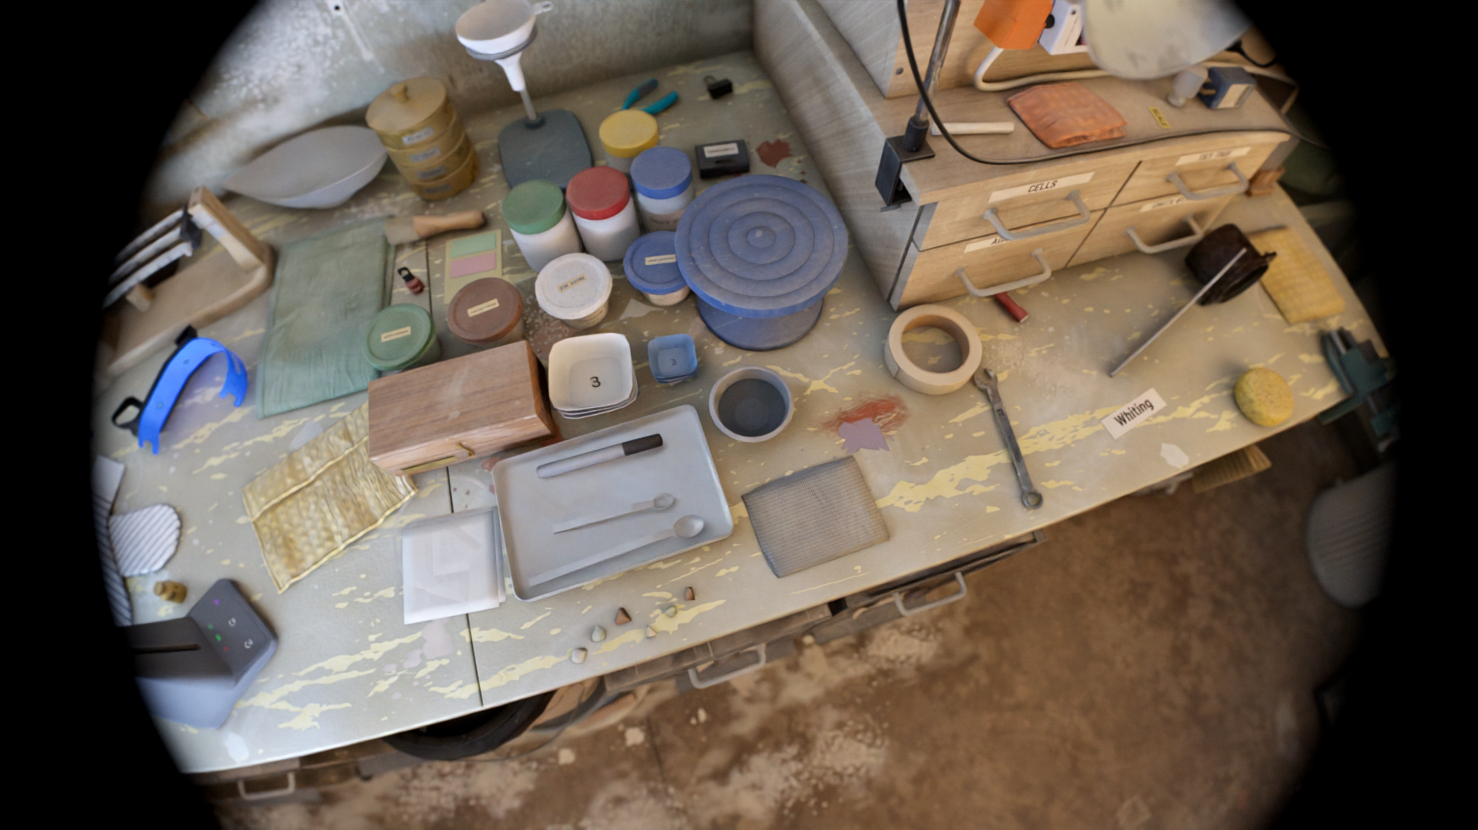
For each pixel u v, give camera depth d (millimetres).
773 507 578
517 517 579
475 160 749
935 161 493
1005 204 532
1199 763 1259
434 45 702
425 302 683
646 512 580
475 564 561
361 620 540
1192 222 651
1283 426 611
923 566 558
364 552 566
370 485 587
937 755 1295
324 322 663
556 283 633
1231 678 1333
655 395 631
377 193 757
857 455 602
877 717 1330
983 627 1404
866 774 1283
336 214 745
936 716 1328
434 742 661
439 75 742
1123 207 596
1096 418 616
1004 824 1232
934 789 1266
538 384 595
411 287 673
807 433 612
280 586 550
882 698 1346
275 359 638
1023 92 518
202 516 580
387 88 730
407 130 638
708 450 594
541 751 1305
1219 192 552
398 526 577
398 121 639
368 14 631
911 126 471
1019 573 1454
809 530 568
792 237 582
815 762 1294
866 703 1342
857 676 1366
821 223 589
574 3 717
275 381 631
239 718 499
